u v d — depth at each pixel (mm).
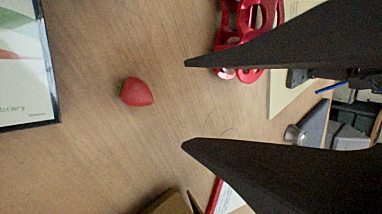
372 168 71
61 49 114
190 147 76
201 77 197
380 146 96
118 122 151
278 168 65
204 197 267
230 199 304
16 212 124
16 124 105
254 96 279
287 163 69
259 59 50
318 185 57
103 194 161
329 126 2009
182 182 225
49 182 131
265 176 59
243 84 251
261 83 282
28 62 96
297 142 392
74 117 129
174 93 180
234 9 190
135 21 138
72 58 119
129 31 137
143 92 132
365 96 1890
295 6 272
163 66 164
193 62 69
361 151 88
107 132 148
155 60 158
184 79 183
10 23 88
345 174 65
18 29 90
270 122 342
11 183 118
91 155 145
